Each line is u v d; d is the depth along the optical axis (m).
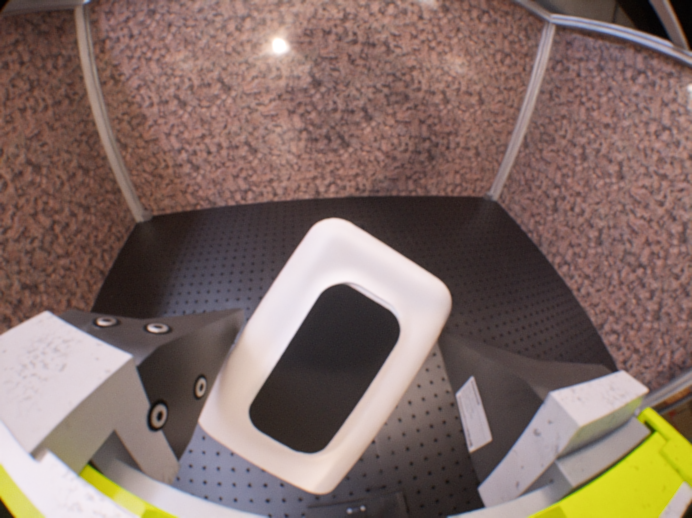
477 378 0.064
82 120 0.334
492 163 0.783
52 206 0.284
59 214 0.308
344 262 0.085
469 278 0.577
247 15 0.366
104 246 0.479
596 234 0.467
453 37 0.464
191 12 0.317
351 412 0.072
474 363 0.068
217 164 0.623
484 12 0.403
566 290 0.563
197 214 0.688
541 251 0.680
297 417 0.071
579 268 0.532
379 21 0.428
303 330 0.076
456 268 0.601
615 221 0.402
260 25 0.392
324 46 0.460
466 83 0.565
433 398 0.372
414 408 0.359
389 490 0.261
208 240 0.609
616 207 0.394
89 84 0.312
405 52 0.493
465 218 0.766
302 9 0.383
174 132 0.520
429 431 0.330
